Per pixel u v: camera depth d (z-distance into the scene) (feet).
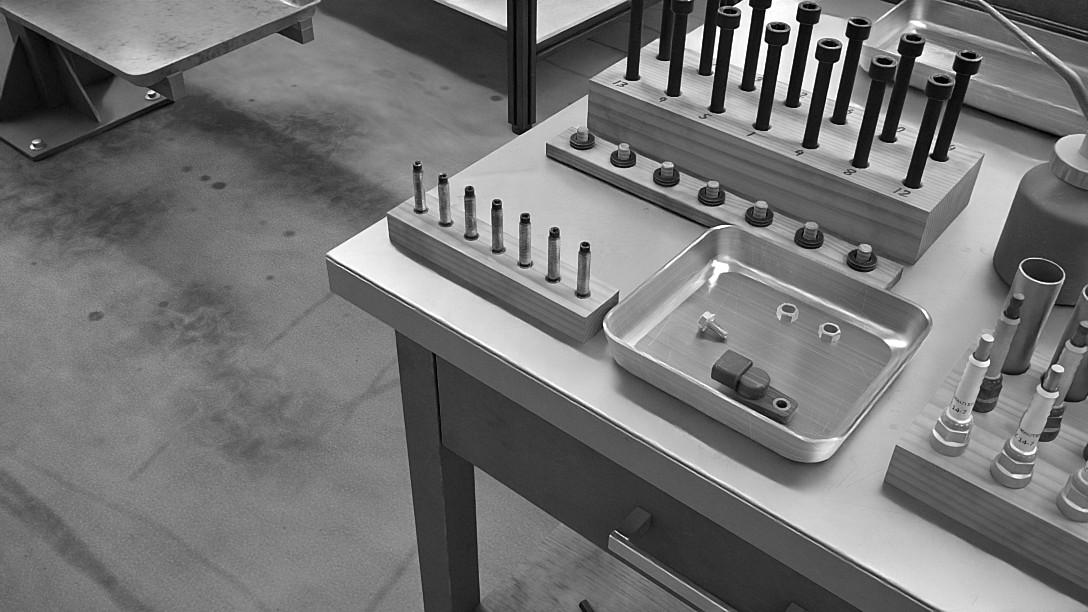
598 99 2.758
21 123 8.173
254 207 7.404
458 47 9.375
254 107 8.500
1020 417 1.879
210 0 6.955
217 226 7.222
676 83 2.659
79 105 8.272
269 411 5.864
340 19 9.794
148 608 4.874
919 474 1.824
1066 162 2.147
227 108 8.482
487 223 2.491
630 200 2.573
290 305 6.578
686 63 2.820
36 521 5.254
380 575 5.031
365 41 9.446
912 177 2.353
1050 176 2.208
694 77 2.759
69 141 7.982
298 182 7.657
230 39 6.276
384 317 2.362
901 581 1.722
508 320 2.219
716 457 1.928
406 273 2.339
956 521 1.820
